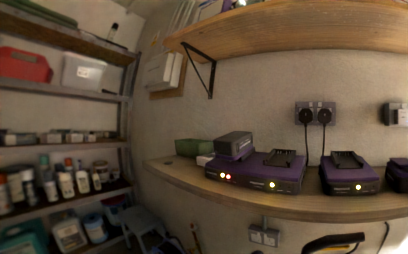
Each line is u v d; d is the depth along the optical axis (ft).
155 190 2.402
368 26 1.140
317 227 1.625
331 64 1.723
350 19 1.093
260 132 1.869
